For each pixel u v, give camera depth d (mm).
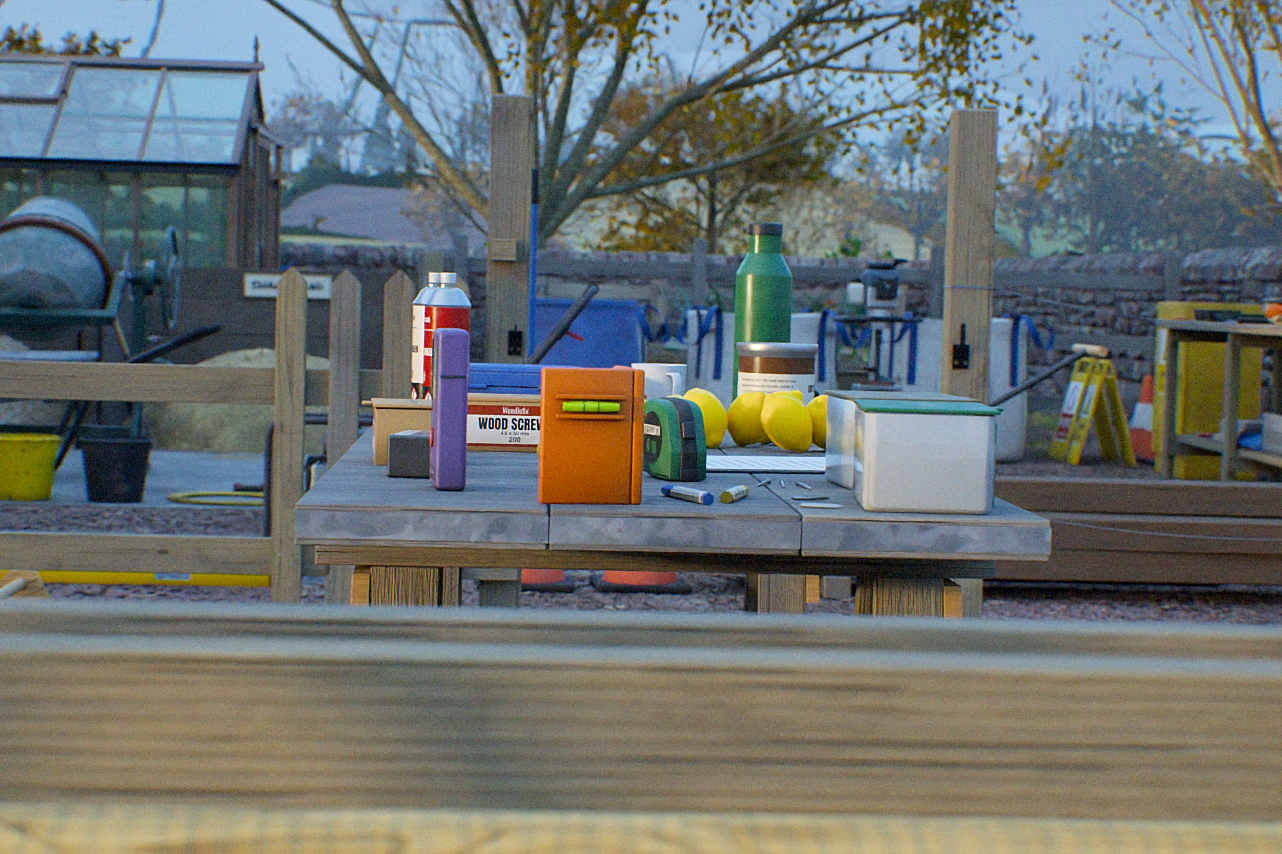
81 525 9755
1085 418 14941
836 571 2598
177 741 1069
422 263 10914
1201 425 13896
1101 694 1087
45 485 10740
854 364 19225
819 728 1082
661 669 1077
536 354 8337
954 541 2343
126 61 18147
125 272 12147
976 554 2346
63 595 7683
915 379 14805
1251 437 12186
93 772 1068
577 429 2371
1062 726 1087
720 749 1081
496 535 2322
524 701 1075
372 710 1072
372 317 15504
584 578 8453
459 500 2384
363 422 8353
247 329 15471
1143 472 14457
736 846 950
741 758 1081
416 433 2661
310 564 6075
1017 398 14885
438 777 1075
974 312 6159
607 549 2329
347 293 6026
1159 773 1090
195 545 6059
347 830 946
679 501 2441
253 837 941
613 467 2381
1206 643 1216
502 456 3001
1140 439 15580
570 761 1078
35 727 1066
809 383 3683
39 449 10679
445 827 951
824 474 2852
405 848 940
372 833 945
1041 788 1088
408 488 2505
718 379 14748
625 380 2379
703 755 1080
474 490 2503
